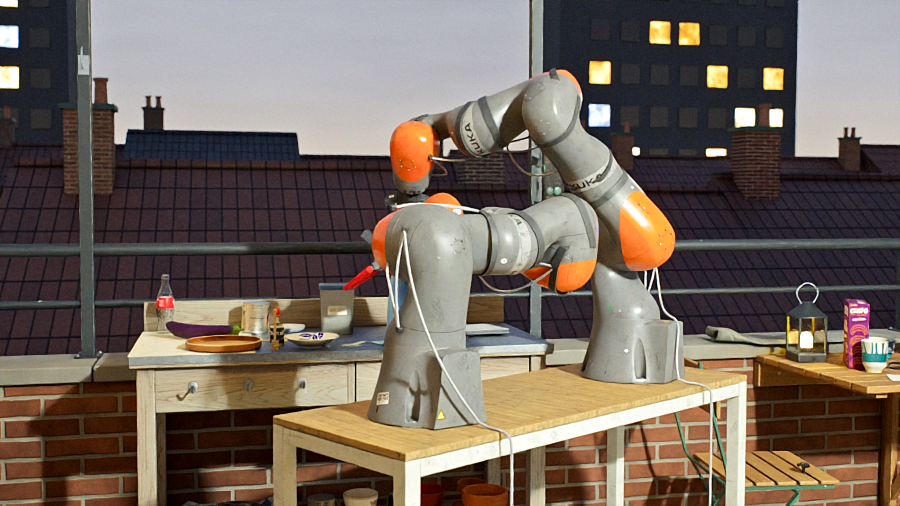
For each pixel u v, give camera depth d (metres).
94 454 2.980
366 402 2.199
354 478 3.171
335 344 2.709
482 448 1.888
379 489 3.192
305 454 3.130
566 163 2.356
